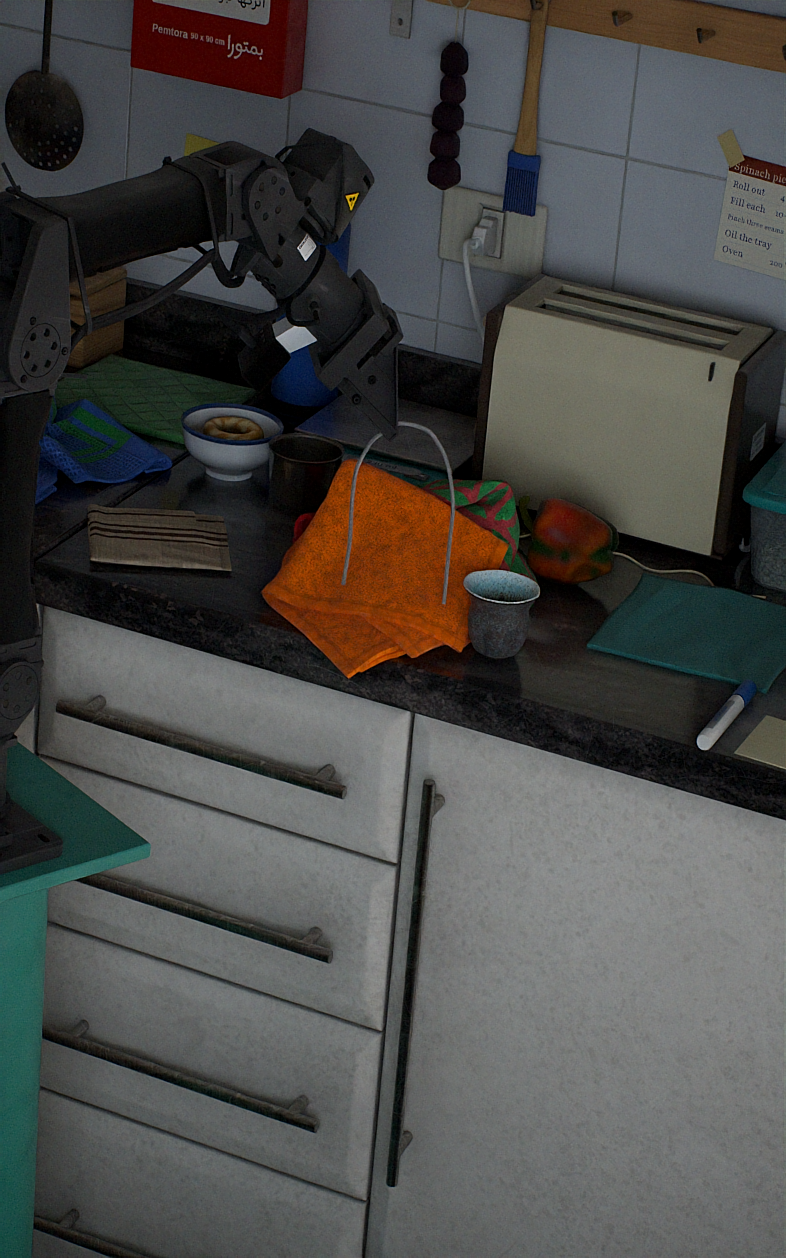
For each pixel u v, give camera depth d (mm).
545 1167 2770
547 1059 2735
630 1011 2686
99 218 2335
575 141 3109
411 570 2714
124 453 3038
